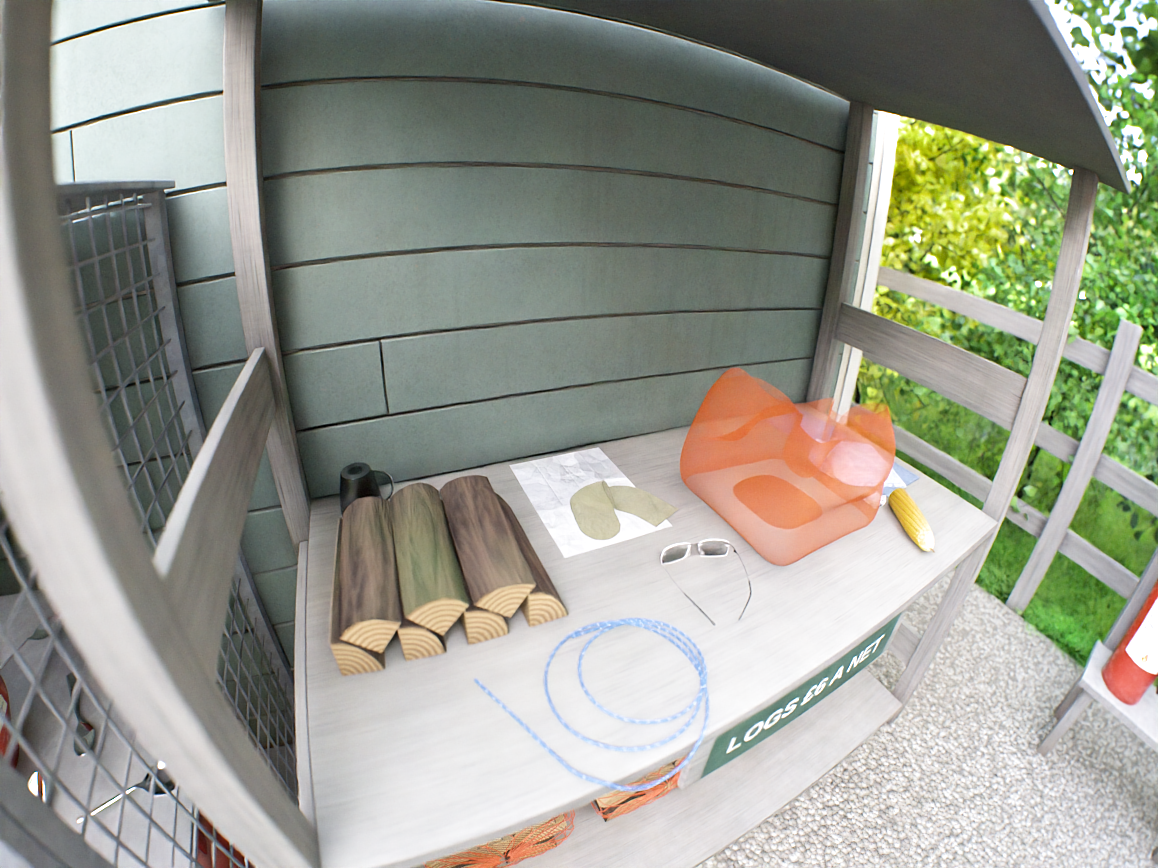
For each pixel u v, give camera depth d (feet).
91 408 0.548
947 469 6.297
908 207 6.590
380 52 2.039
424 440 3.060
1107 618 4.495
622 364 3.527
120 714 1.515
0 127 0.265
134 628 0.593
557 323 3.169
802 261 3.958
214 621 1.051
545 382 3.300
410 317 2.717
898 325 3.593
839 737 3.582
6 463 0.403
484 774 1.498
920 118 3.048
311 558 2.344
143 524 1.491
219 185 1.958
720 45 2.713
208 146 1.817
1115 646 3.050
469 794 1.426
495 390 3.154
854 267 4.314
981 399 3.010
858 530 2.844
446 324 2.836
